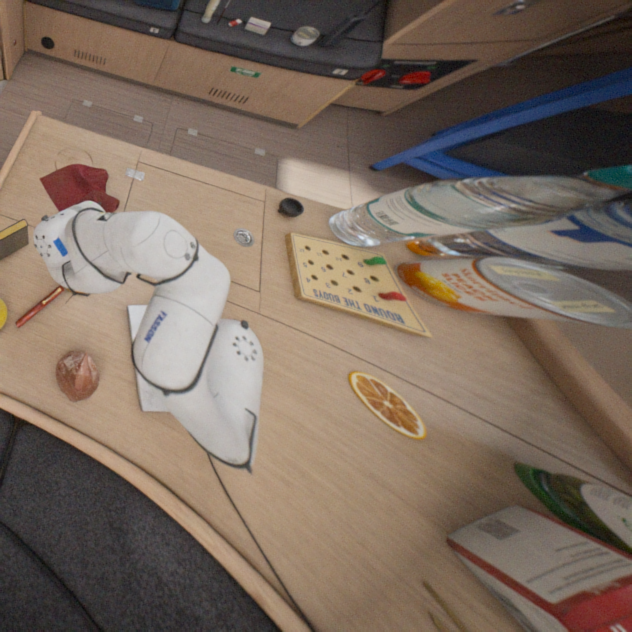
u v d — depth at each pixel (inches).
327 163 76.29
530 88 85.80
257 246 36.66
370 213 34.34
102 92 84.30
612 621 26.65
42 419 28.13
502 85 86.44
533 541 28.61
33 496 34.76
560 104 61.06
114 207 37.07
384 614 27.38
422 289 34.94
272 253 36.36
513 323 35.09
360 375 31.79
